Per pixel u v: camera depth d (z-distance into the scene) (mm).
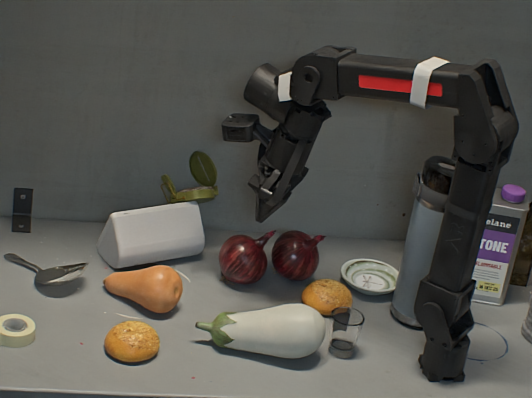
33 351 1777
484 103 1668
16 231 2049
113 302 1914
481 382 1868
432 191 1869
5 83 1991
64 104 2021
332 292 1962
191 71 2025
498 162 1719
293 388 1790
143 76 2017
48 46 1973
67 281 1899
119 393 1724
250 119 1900
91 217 2119
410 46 2056
